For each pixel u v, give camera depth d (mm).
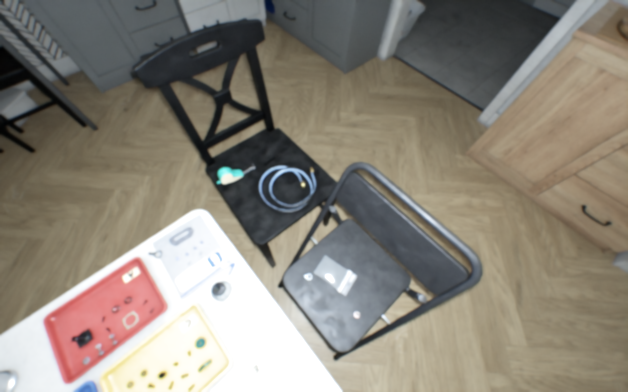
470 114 1899
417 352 1144
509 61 2238
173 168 1581
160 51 697
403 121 1841
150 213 1430
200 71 799
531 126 1297
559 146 1255
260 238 914
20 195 1458
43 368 477
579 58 1026
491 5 2718
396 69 2132
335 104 1904
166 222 1407
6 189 1474
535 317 1231
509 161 1488
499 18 2592
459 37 2398
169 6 1775
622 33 950
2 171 1531
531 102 1237
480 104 1956
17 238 1337
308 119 1821
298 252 1017
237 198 989
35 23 1685
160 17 1784
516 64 2220
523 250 1394
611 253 1402
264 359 492
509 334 1191
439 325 1200
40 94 1857
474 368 1122
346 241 924
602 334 1204
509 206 1526
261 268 1302
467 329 1196
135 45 1814
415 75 2102
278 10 2211
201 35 740
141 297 538
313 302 821
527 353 1156
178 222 627
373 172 651
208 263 575
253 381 475
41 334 504
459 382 1095
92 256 1304
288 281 850
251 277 569
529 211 1514
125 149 1640
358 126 1803
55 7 1431
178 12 1836
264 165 1069
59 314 516
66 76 1960
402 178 1600
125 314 522
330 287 845
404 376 1099
